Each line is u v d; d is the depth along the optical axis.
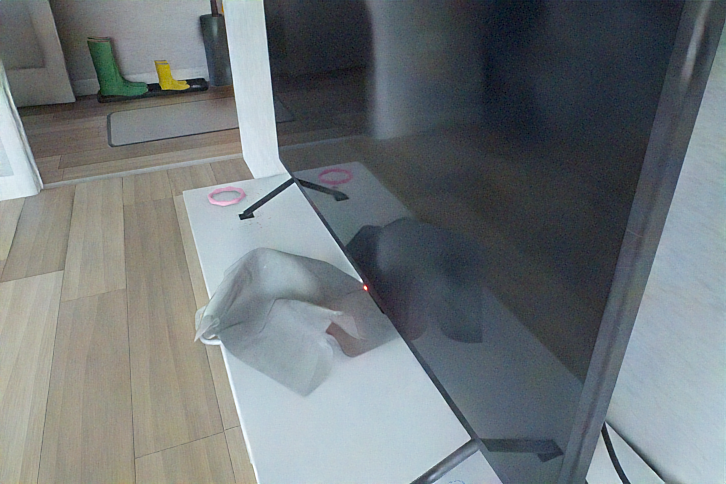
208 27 3.483
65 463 1.158
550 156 0.368
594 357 0.368
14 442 1.206
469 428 0.579
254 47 1.829
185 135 2.860
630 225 0.315
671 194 0.300
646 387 0.636
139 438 1.213
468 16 0.424
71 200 2.241
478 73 0.427
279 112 1.136
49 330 1.535
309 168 0.995
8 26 3.123
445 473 0.568
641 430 0.657
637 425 0.662
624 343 0.355
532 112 0.376
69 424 1.248
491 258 0.467
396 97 0.580
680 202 0.542
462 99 0.457
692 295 0.550
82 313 1.600
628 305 0.336
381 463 0.631
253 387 0.736
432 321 0.613
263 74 1.780
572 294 0.376
